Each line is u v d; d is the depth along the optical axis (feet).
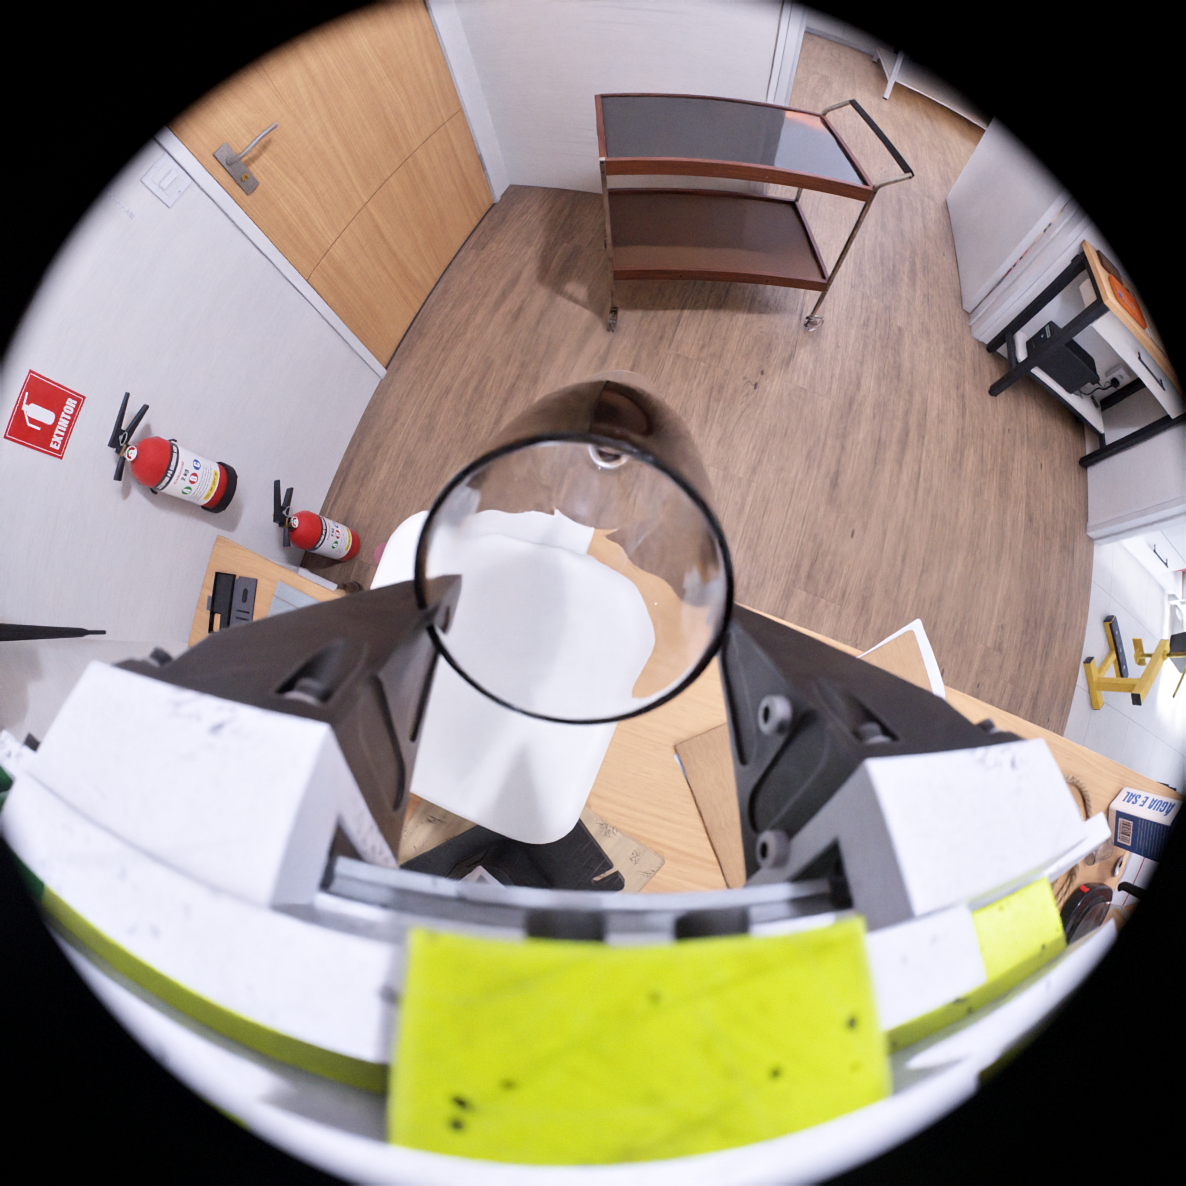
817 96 5.010
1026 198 2.305
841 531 4.345
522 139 4.168
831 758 0.180
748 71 2.343
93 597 2.198
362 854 0.175
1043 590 4.027
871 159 4.752
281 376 3.469
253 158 1.799
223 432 3.087
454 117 3.329
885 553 4.283
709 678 1.474
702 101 2.543
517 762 0.831
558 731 0.830
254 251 2.432
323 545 4.124
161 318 1.971
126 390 1.966
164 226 1.530
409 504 4.743
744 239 3.829
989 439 4.249
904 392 4.397
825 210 4.697
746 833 0.247
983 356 4.330
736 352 4.596
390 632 0.233
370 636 0.225
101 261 1.220
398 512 4.746
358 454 4.859
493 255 4.981
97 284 1.295
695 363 4.621
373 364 4.628
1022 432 4.202
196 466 2.629
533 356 4.779
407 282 4.485
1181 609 3.498
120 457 2.003
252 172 1.891
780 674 0.241
